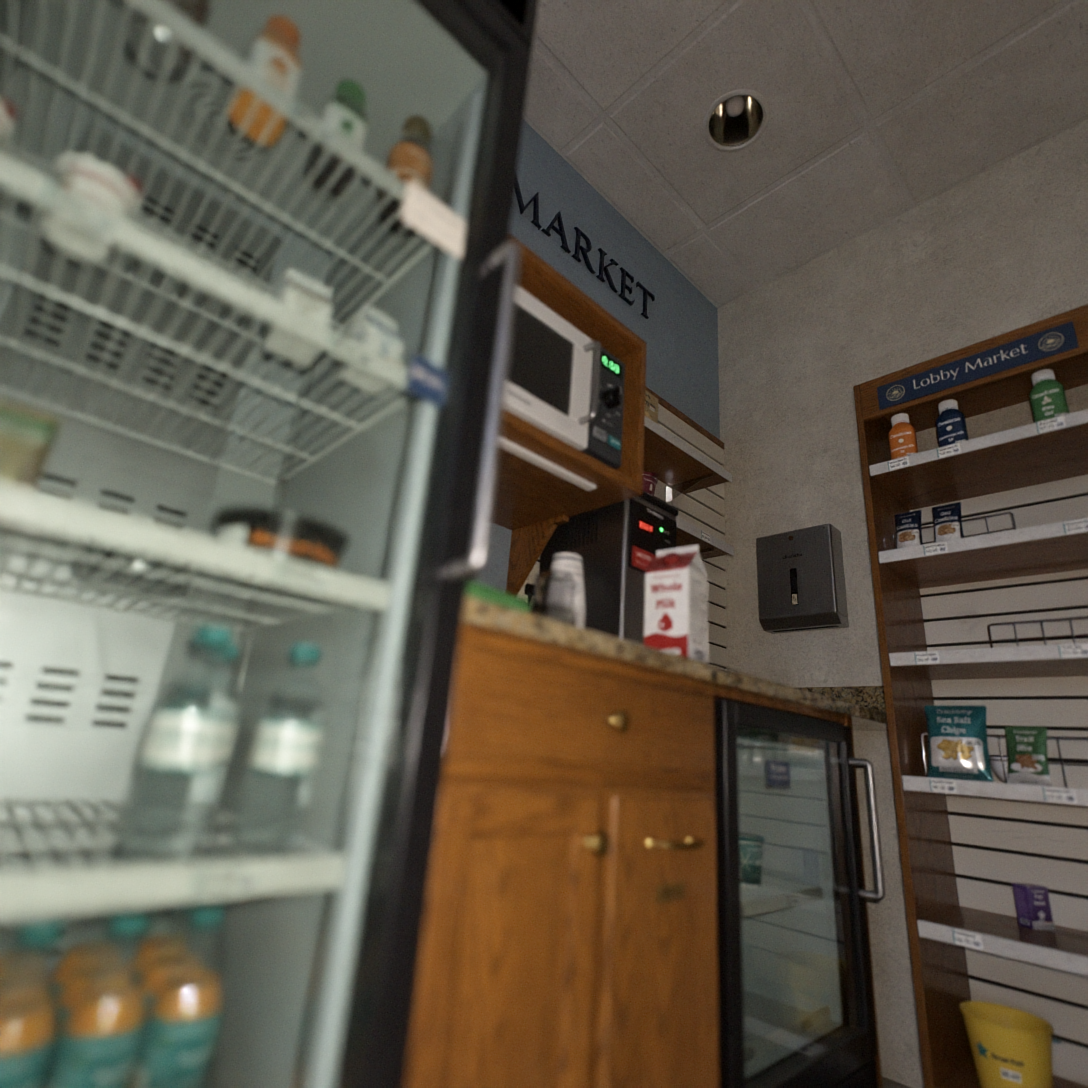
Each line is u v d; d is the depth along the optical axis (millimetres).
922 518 1909
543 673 814
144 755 542
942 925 1333
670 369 2413
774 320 2560
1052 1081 1236
